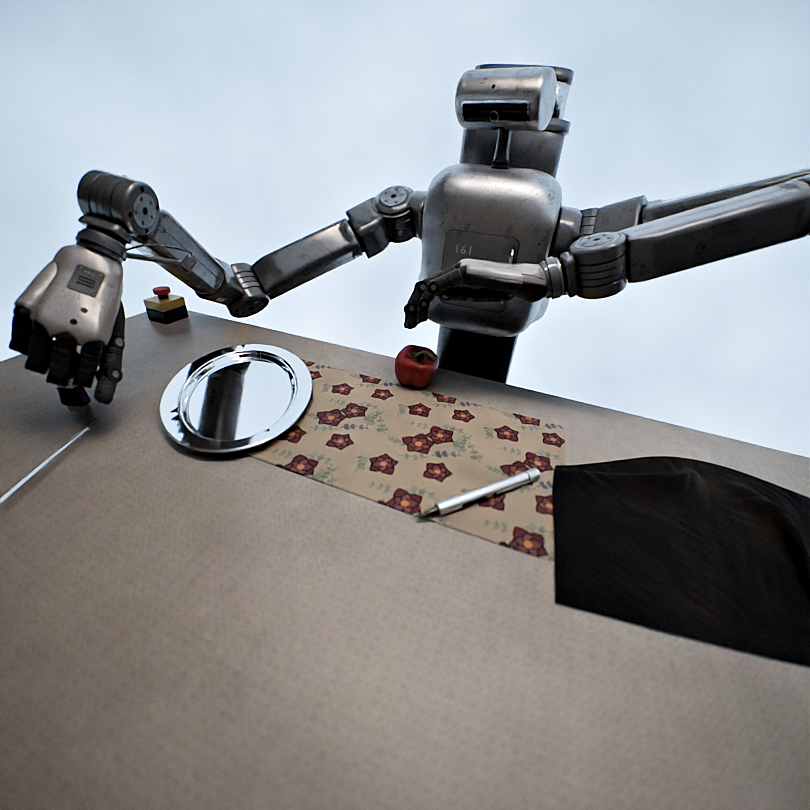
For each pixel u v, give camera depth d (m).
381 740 0.244
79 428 0.503
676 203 0.653
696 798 0.218
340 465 0.486
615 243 0.483
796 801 0.213
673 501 0.468
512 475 0.495
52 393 0.572
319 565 0.361
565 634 0.318
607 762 0.237
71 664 0.258
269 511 0.413
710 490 0.494
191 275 0.670
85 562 0.333
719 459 0.561
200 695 0.255
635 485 0.485
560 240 0.817
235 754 0.227
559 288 0.533
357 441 0.532
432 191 0.843
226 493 0.429
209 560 0.353
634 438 0.596
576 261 0.519
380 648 0.299
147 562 0.343
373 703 0.263
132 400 0.575
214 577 0.338
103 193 0.450
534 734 0.252
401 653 0.296
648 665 0.296
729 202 0.474
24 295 0.405
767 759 0.235
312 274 0.944
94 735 0.223
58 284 0.427
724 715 0.262
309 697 0.263
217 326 0.865
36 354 0.426
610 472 0.515
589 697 0.274
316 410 0.592
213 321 0.891
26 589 0.301
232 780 0.215
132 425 0.521
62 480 0.417
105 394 0.464
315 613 0.319
